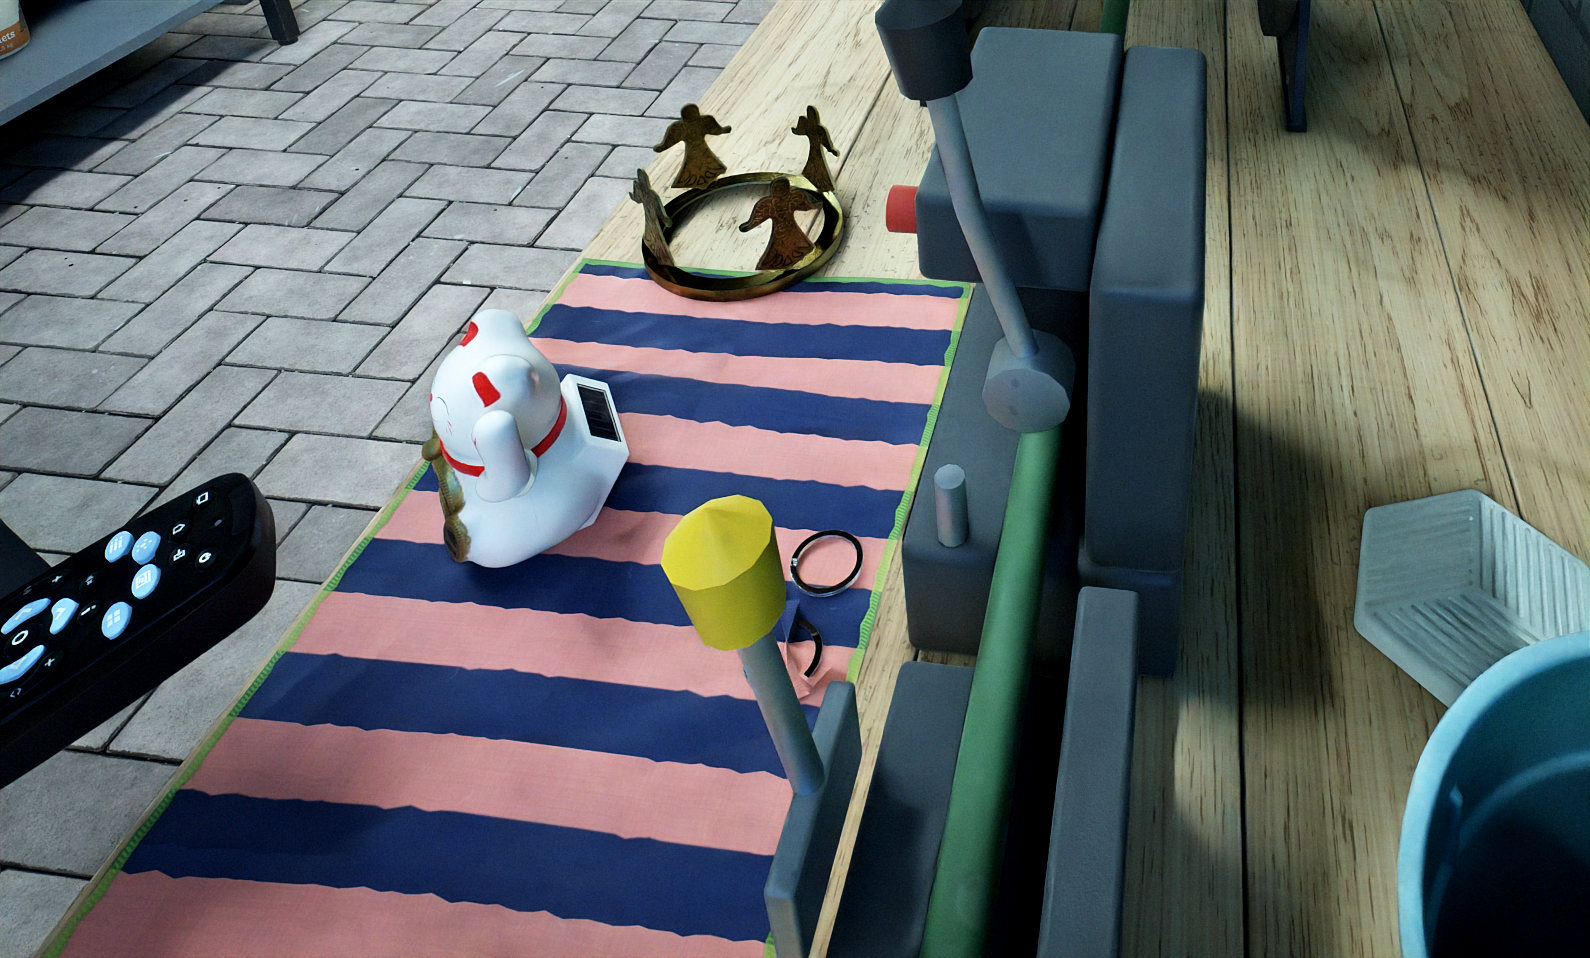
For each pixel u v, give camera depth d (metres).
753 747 0.425
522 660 0.455
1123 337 0.371
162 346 1.714
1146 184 0.414
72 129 2.248
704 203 0.730
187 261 1.891
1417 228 0.712
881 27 0.337
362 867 0.388
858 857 0.345
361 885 0.384
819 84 0.866
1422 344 0.620
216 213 2.007
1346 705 0.442
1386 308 0.646
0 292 1.820
